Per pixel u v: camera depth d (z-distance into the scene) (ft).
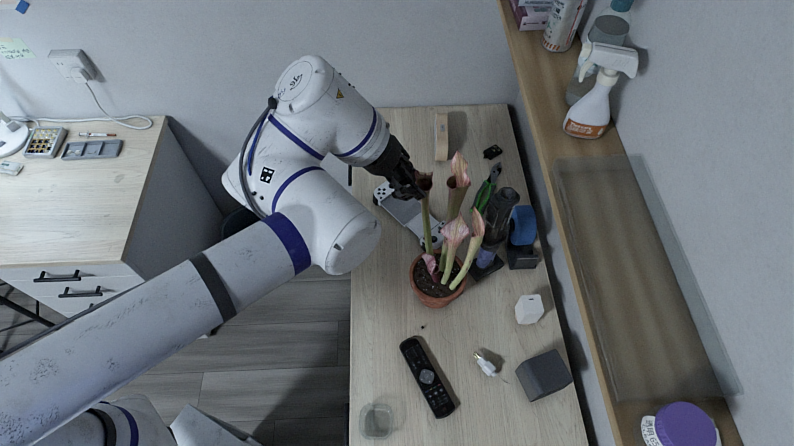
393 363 3.573
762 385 1.844
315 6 4.065
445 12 4.169
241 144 5.533
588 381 3.498
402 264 4.030
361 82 4.810
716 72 2.030
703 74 2.113
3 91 4.710
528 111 3.042
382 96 4.985
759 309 1.844
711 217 2.097
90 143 4.785
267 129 2.102
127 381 1.574
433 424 3.338
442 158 4.512
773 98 1.739
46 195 4.448
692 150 2.209
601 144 2.847
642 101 2.619
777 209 1.740
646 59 2.563
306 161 2.100
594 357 2.189
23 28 4.125
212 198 6.444
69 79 4.489
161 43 4.315
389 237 4.177
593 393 3.418
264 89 4.834
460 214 2.777
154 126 4.924
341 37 4.343
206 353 6.068
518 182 4.500
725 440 1.959
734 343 1.986
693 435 1.740
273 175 2.040
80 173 4.589
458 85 4.900
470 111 5.018
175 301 1.613
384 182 4.363
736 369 1.981
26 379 1.388
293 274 1.911
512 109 5.233
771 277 1.780
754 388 1.886
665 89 2.402
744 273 1.915
